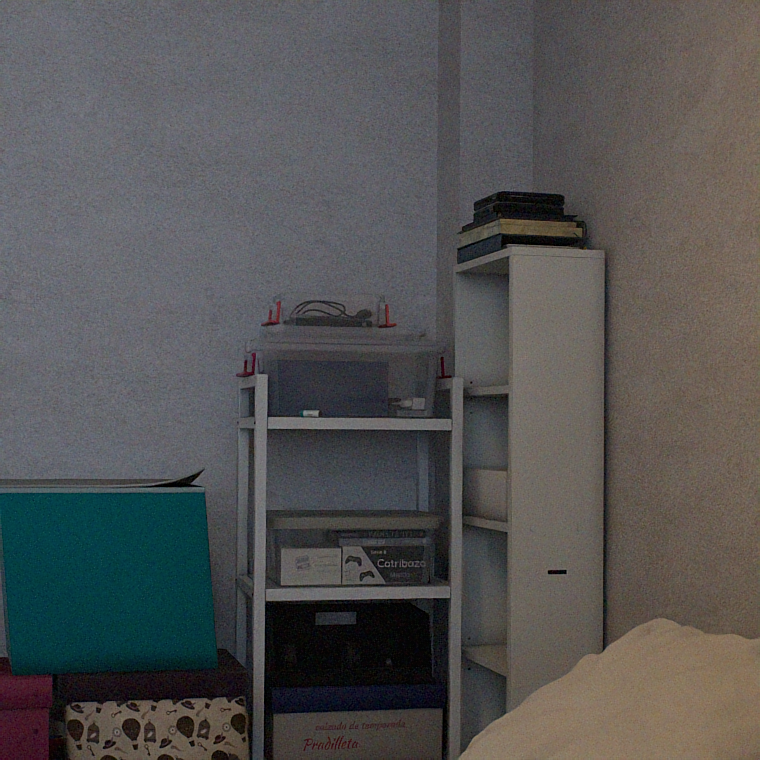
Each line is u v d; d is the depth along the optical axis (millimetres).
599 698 1877
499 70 3265
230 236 3261
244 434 3203
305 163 3311
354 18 3352
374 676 2996
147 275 3210
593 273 2849
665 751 1715
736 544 2371
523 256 2811
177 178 3234
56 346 3154
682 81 2583
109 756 2685
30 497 2711
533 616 2794
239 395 3204
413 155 3379
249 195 3275
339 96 3337
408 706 2986
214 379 3242
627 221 2794
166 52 3236
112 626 2734
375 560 3004
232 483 3245
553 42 3172
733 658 1835
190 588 2784
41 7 3167
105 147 3195
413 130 3381
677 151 2598
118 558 2743
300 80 3314
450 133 3303
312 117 3319
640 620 2707
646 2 2729
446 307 3308
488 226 2963
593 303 2847
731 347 2399
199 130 3250
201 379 3234
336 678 2981
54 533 2716
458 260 3129
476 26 3254
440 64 3384
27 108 3153
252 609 2931
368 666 3107
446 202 3322
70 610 2717
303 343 3297
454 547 3004
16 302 3135
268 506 3265
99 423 3173
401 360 3356
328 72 3332
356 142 3344
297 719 2938
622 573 2786
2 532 2697
